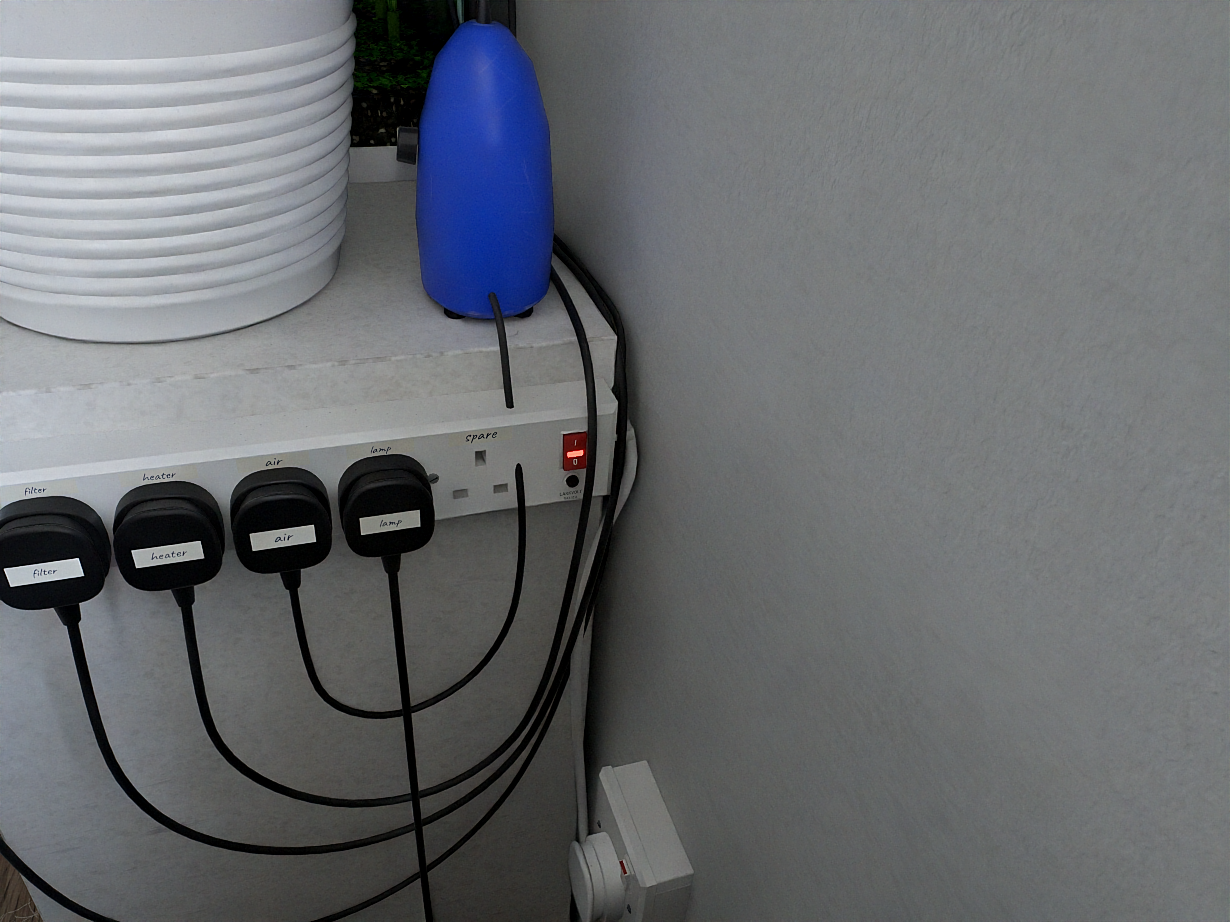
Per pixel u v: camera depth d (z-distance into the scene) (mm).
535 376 527
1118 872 247
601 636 702
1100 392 232
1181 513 215
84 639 532
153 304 466
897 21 288
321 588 564
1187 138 202
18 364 463
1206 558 210
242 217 461
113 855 636
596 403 519
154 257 454
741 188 399
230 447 463
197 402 473
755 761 460
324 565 555
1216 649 211
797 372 373
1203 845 221
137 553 447
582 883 597
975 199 265
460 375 512
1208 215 200
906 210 295
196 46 404
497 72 462
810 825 413
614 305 567
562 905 853
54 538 429
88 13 378
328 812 680
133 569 451
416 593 590
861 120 312
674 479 517
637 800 605
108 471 446
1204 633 213
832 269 339
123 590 522
